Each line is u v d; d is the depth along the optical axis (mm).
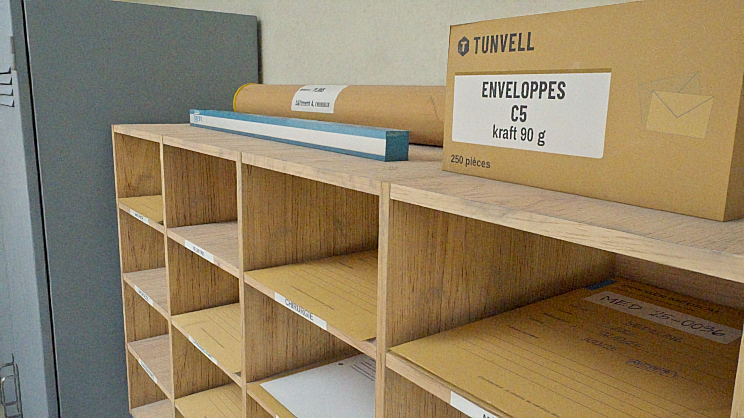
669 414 376
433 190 423
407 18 912
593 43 393
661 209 364
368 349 500
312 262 719
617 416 372
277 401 666
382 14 958
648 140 367
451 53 511
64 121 1084
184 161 888
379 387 491
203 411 899
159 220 906
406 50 921
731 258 266
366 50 1001
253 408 723
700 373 433
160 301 977
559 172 425
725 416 376
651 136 365
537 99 436
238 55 1259
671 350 471
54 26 1050
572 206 373
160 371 1033
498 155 474
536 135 439
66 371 1158
